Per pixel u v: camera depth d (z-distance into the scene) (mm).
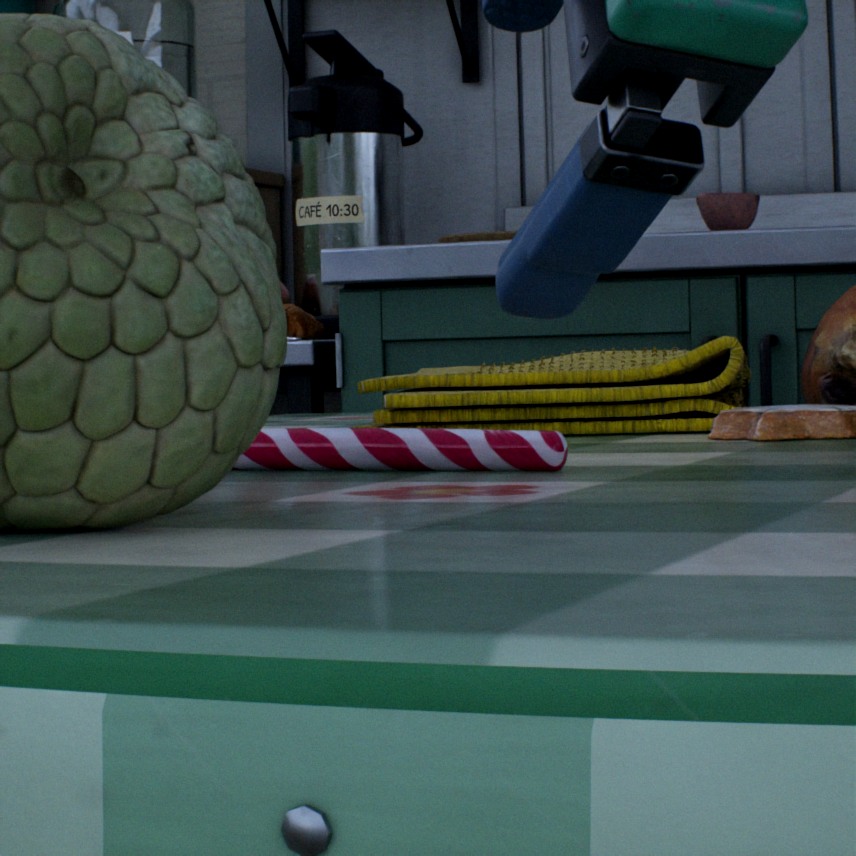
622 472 500
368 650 223
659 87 374
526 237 416
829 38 2628
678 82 373
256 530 360
